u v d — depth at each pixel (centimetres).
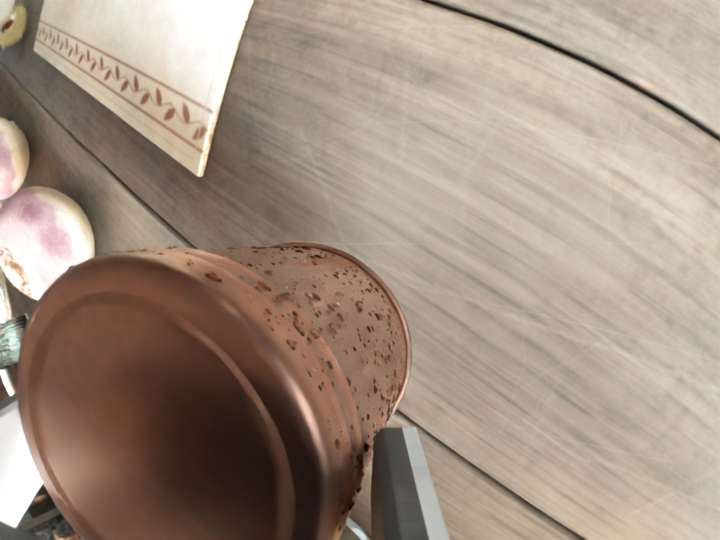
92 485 8.2
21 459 8.4
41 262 31.7
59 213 32.6
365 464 9.8
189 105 25.5
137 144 30.8
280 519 7.3
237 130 24.4
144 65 27.5
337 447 7.4
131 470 7.9
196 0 23.2
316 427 7.1
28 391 8.3
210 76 23.9
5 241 30.8
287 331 7.9
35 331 8.1
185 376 7.4
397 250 20.5
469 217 18.2
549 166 15.8
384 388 12.1
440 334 20.3
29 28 44.3
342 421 7.9
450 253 19.1
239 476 7.4
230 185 25.7
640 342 15.2
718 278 12.9
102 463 8.1
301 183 22.7
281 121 22.4
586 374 16.8
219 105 24.4
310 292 10.5
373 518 8.8
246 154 24.4
